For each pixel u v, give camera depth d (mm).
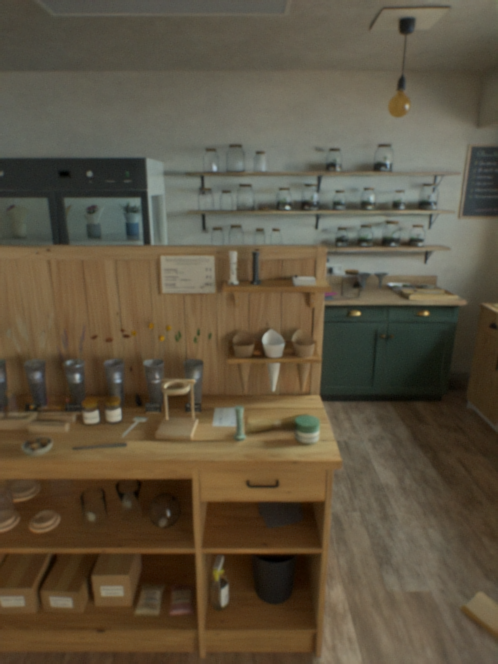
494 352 3400
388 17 2456
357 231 4015
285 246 1807
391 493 2787
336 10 2381
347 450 3240
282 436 1652
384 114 3729
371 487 2843
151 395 1841
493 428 3526
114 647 1836
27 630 1783
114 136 3785
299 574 2034
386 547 2372
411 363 3806
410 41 2897
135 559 1947
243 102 3705
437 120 3742
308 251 1795
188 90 3679
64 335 1916
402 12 2385
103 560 1906
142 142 3798
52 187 3184
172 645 1832
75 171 3151
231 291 1707
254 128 3763
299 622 1811
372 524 2533
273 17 2479
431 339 3741
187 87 3673
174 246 1813
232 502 1903
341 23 2572
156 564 2089
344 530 2489
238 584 1984
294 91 3679
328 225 4000
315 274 1828
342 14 2437
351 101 3700
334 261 4095
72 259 1807
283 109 3720
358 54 3183
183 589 1919
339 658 1816
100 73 3644
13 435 1662
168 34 2754
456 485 2860
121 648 1838
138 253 1799
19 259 1807
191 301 1870
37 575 1870
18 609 1843
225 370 1962
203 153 3823
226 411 1832
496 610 1973
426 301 3590
